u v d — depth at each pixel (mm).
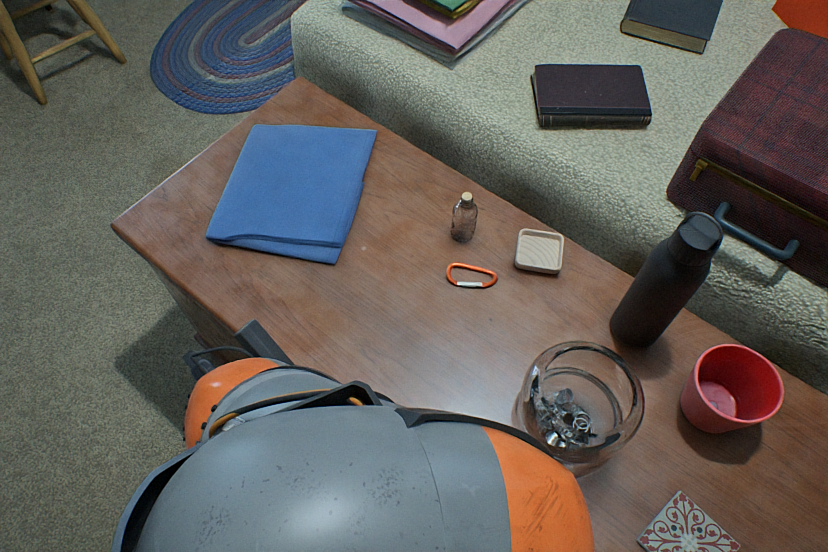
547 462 305
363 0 1189
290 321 947
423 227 1028
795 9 1163
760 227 901
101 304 1602
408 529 242
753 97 893
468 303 953
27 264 1674
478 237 1015
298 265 998
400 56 1175
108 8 2228
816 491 798
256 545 229
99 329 1564
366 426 277
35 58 1892
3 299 1618
